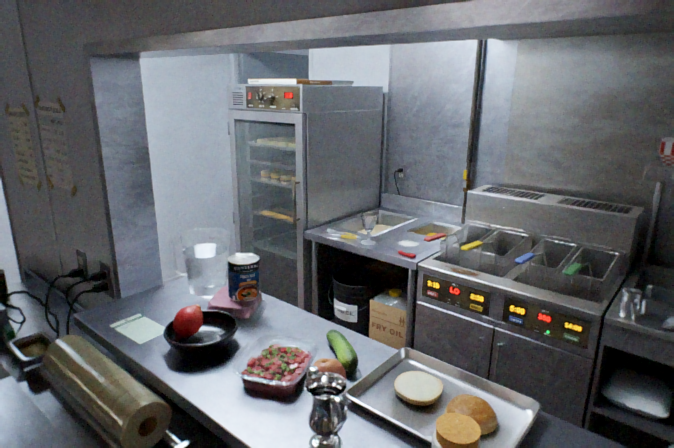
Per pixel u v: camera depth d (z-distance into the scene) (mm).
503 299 1992
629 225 2059
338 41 748
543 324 1899
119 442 902
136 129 1347
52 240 1729
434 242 2536
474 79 2661
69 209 1554
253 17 810
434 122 2940
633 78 2223
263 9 790
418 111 2996
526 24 526
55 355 1100
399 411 927
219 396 967
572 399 1890
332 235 2598
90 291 1430
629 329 1689
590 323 1780
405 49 2963
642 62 2187
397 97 3074
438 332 2245
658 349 1652
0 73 1712
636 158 2283
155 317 1292
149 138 3658
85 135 1352
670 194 2223
